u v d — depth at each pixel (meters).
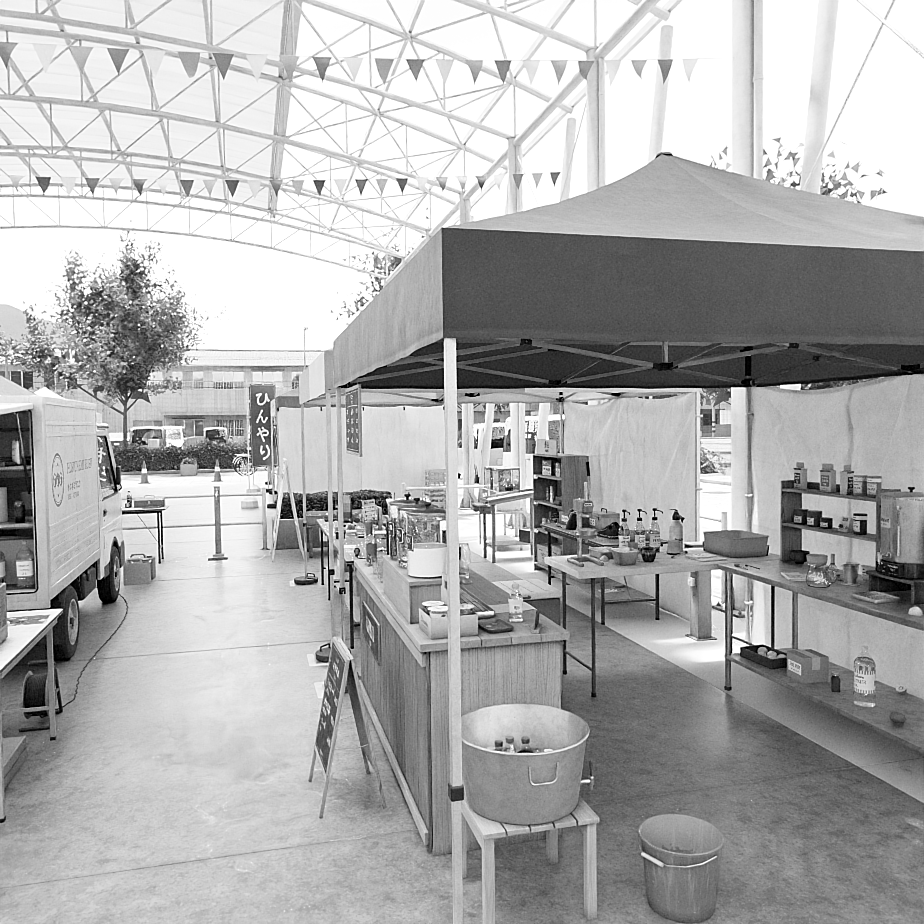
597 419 8.623
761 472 5.865
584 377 5.623
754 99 6.876
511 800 2.699
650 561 5.222
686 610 6.922
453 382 2.287
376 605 4.405
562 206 2.889
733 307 2.487
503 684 3.245
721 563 5.169
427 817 3.205
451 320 2.268
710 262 2.464
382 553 6.369
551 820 2.727
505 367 5.504
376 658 4.372
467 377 5.436
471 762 2.766
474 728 3.050
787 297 2.536
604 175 9.884
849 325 2.601
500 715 3.116
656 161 3.913
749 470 5.963
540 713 3.108
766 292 2.516
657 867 2.770
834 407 5.117
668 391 6.534
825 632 5.263
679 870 2.725
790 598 5.597
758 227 3.083
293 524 11.308
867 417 4.877
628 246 2.395
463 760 2.821
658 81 10.232
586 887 2.775
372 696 4.643
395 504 3.927
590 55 9.934
